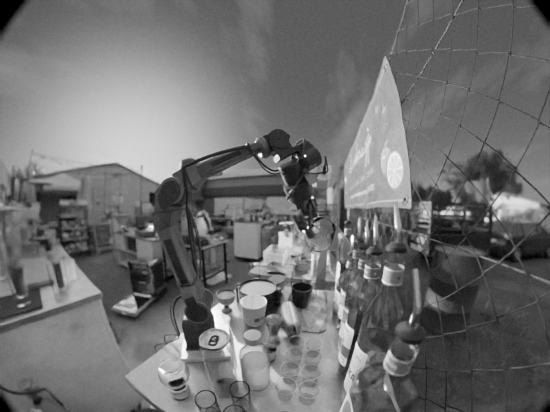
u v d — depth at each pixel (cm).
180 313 162.1
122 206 656.6
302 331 45.1
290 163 39.0
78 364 25.1
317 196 239.0
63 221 214.2
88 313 38.0
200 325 33.6
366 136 74.3
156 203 30.2
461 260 98.3
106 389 30.9
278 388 25.0
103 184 547.3
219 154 32.6
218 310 54.9
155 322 135.7
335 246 84.9
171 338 119.1
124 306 133.5
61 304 27.8
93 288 45.7
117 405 31.0
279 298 59.9
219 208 1085.9
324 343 39.0
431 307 120.0
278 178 1176.8
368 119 65.7
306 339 41.3
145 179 786.7
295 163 38.4
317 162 40.8
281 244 167.7
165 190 30.2
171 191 30.6
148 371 22.9
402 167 39.6
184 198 33.3
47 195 295.6
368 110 64.2
